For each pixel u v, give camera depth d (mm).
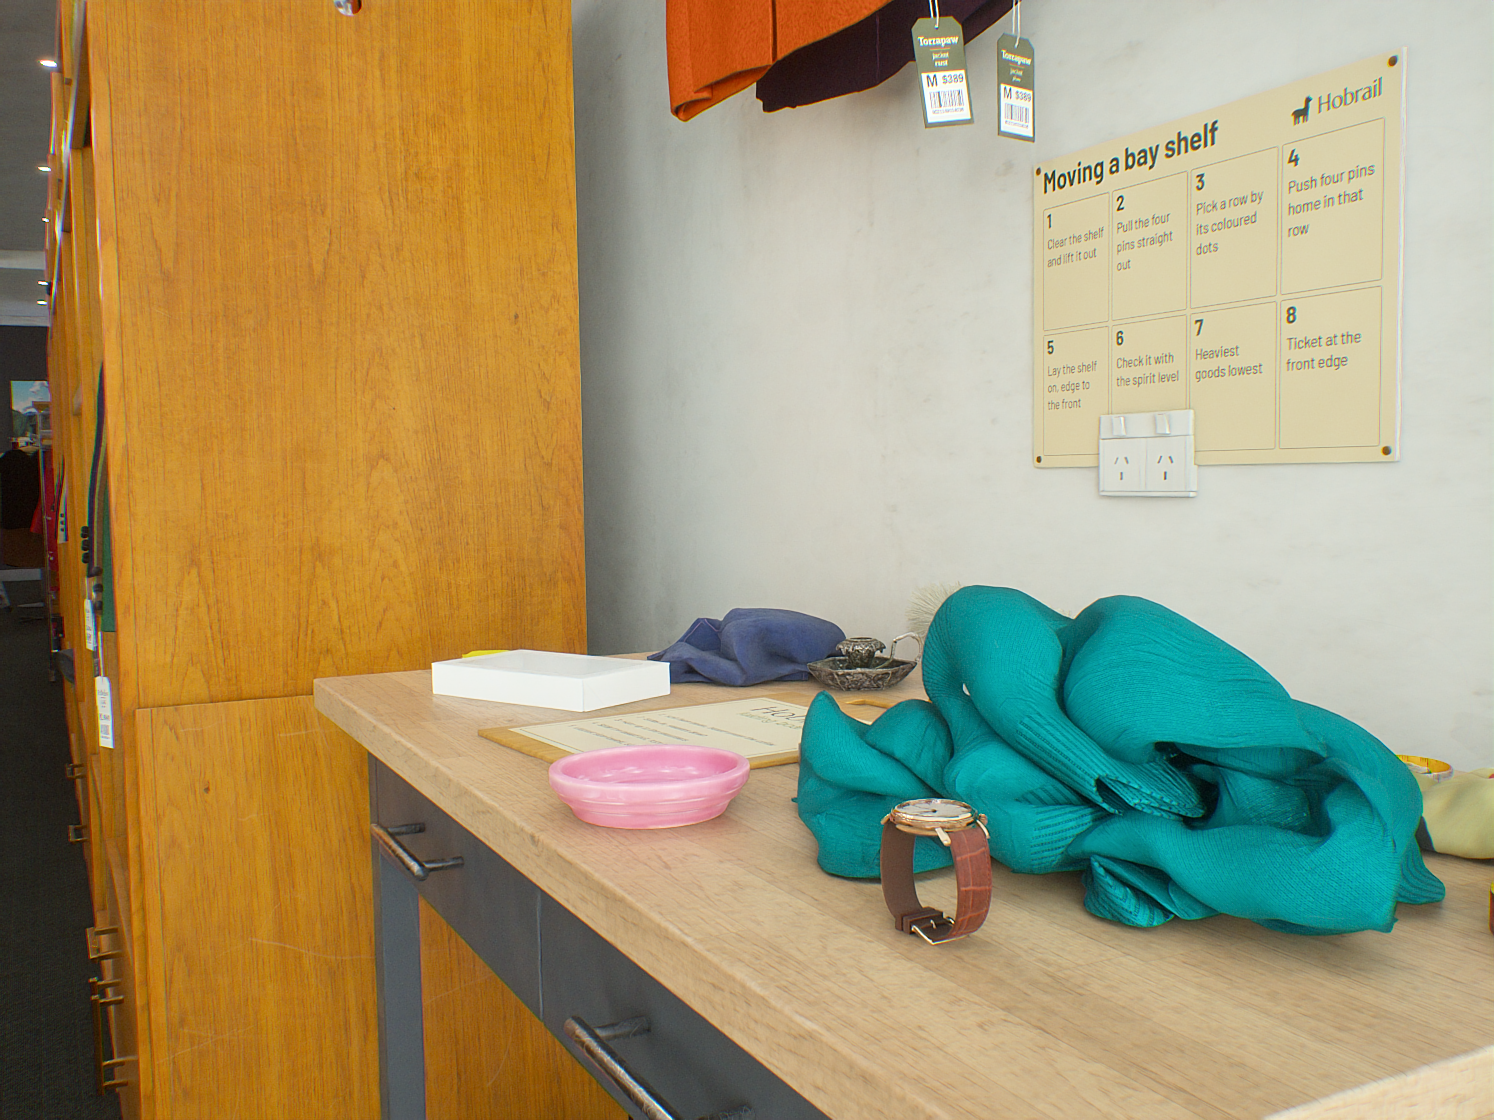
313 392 1765
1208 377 1188
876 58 1401
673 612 2227
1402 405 1026
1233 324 1160
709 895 689
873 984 566
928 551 1581
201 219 1693
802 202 1798
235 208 1710
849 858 717
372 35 1774
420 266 1818
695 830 815
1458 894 671
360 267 1783
